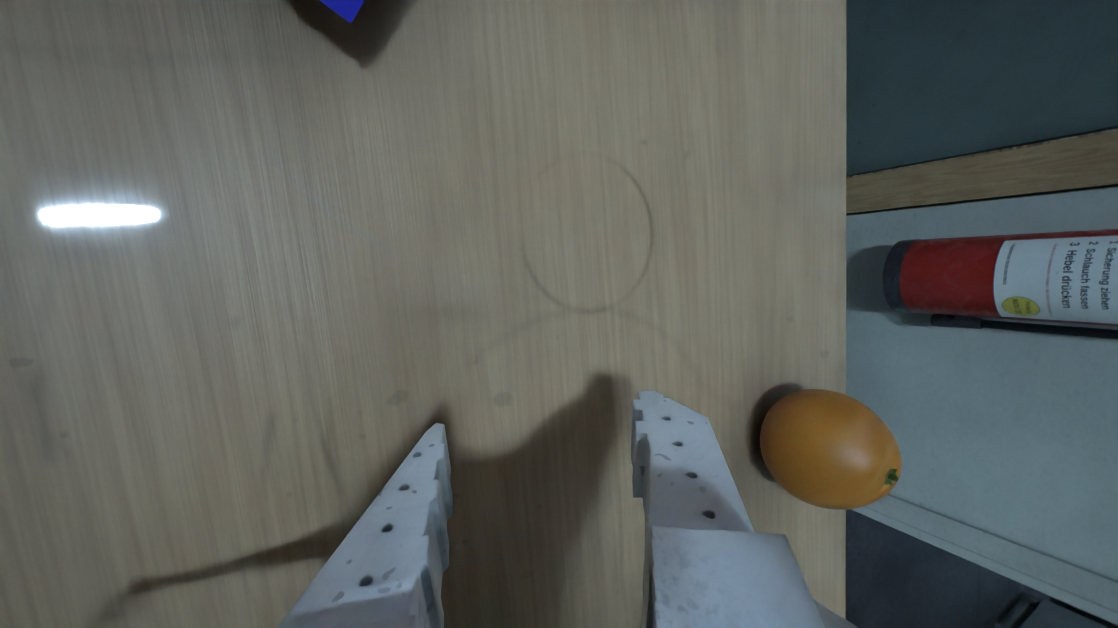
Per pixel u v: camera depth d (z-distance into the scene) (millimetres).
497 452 144
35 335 92
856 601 1989
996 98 952
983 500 1013
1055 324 877
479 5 131
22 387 92
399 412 129
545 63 142
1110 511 847
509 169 139
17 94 88
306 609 62
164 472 104
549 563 157
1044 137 899
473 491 141
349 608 62
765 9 189
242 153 106
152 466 103
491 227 138
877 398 1178
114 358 98
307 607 62
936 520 1092
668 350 177
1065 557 909
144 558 103
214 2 102
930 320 958
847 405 177
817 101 211
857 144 1196
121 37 95
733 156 186
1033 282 766
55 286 93
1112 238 706
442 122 128
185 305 103
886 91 1122
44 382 93
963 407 1021
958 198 979
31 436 93
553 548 158
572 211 151
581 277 155
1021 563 965
